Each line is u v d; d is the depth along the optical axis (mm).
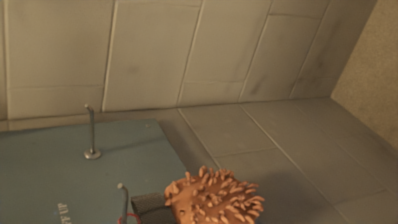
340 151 1015
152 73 898
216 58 964
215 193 662
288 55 1084
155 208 603
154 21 819
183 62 922
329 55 1172
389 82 1112
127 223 623
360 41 1188
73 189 656
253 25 957
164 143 828
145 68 881
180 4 825
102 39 788
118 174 713
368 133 1147
